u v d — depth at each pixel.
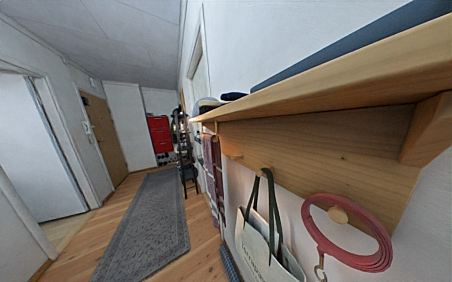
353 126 0.154
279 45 0.247
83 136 1.496
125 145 2.568
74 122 1.390
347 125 0.159
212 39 0.549
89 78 1.835
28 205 1.196
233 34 0.390
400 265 0.141
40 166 1.181
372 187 0.146
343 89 0.053
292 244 0.307
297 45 0.214
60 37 1.104
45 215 1.274
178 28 1.118
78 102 1.506
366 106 0.134
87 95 1.734
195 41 0.782
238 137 0.449
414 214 0.127
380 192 0.140
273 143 0.291
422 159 0.091
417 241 0.127
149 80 2.331
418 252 0.127
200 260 0.894
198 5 0.641
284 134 0.257
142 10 0.915
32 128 1.103
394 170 0.128
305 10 0.192
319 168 0.202
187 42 1.044
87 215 1.400
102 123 2.001
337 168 0.178
